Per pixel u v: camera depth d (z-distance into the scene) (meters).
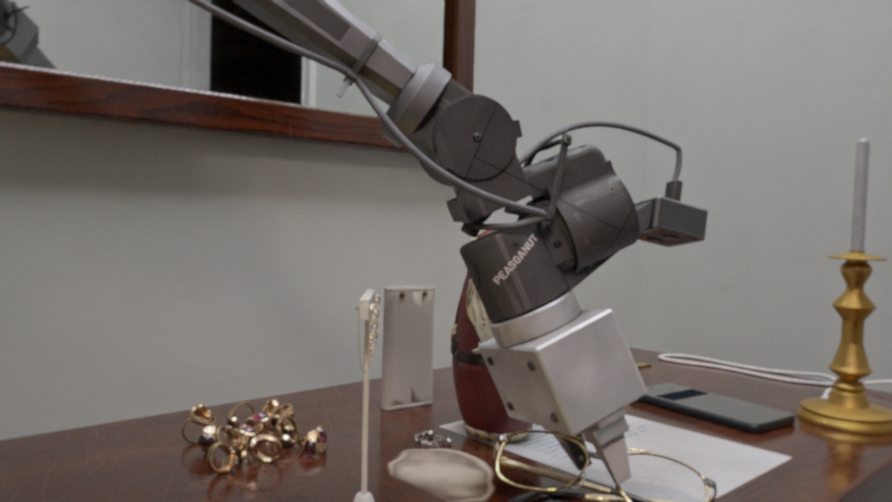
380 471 0.510
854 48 0.957
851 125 0.962
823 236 0.991
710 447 0.584
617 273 1.161
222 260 0.696
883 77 0.931
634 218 0.447
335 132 0.743
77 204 0.603
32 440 0.553
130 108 0.602
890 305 0.930
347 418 0.641
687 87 1.140
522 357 0.430
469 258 0.445
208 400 0.694
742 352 1.080
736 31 1.079
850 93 0.962
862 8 0.948
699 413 0.667
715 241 1.110
